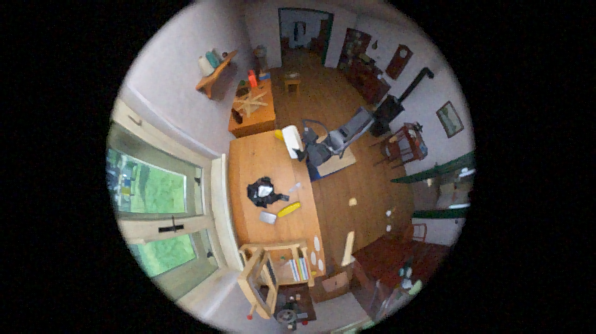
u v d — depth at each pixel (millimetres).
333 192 1367
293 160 750
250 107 824
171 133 263
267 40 1565
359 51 1358
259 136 818
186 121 319
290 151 542
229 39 535
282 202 658
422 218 707
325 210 1289
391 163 1481
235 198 661
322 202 1327
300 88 2087
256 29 1141
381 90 1419
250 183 699
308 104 1896
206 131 496
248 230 588
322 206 1309
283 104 1898
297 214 630
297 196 670
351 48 1548
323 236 1162
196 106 382
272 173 721
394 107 1110
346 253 1026
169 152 266
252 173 722
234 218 612
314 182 1420
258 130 918
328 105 1898
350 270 875
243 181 703
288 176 714
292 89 2073
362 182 1395
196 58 249
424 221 630
